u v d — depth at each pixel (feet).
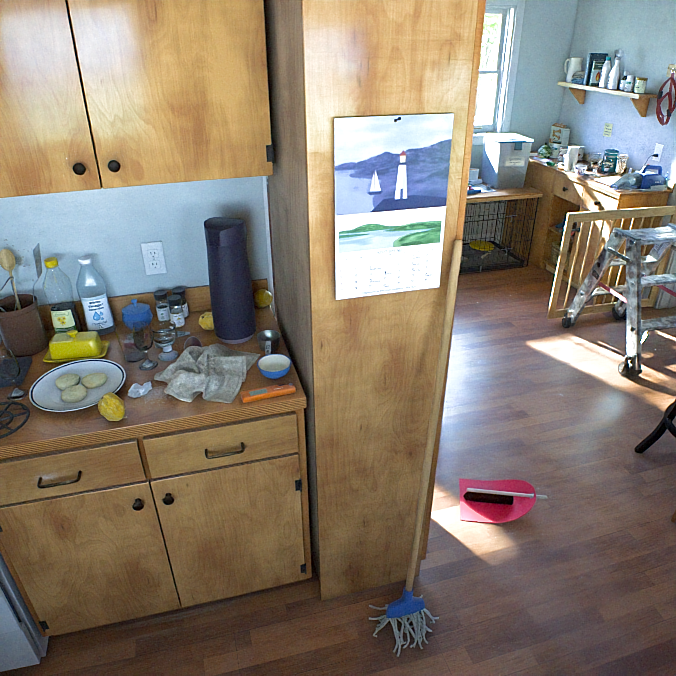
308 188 4.076
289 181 4.741
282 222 5.387
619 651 5.888
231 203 6.057
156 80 4.369
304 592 6.596
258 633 6.135
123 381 5.102
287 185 4.858
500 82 14.792
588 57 13.320
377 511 5.991
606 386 10.311
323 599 6.491
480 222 16.499
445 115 4.057
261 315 6.394
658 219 12.495
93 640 6.032
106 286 6.113
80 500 4.915
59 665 5.771
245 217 6.175
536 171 14.742
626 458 8.590
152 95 4.414
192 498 5.257
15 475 4.609
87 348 5.522
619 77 13.172
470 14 3.784
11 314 5.348
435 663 5.826
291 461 5.371
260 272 6.541
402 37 3.740
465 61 3.934
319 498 5.652
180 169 4.750
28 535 4.945
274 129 5.110
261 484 5.409
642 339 10.468
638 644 5.950
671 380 10.466
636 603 6.393
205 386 4.876
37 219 5.580
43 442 4.490
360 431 5.363
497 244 16.541
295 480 5.502
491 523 7.502
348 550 6.177
